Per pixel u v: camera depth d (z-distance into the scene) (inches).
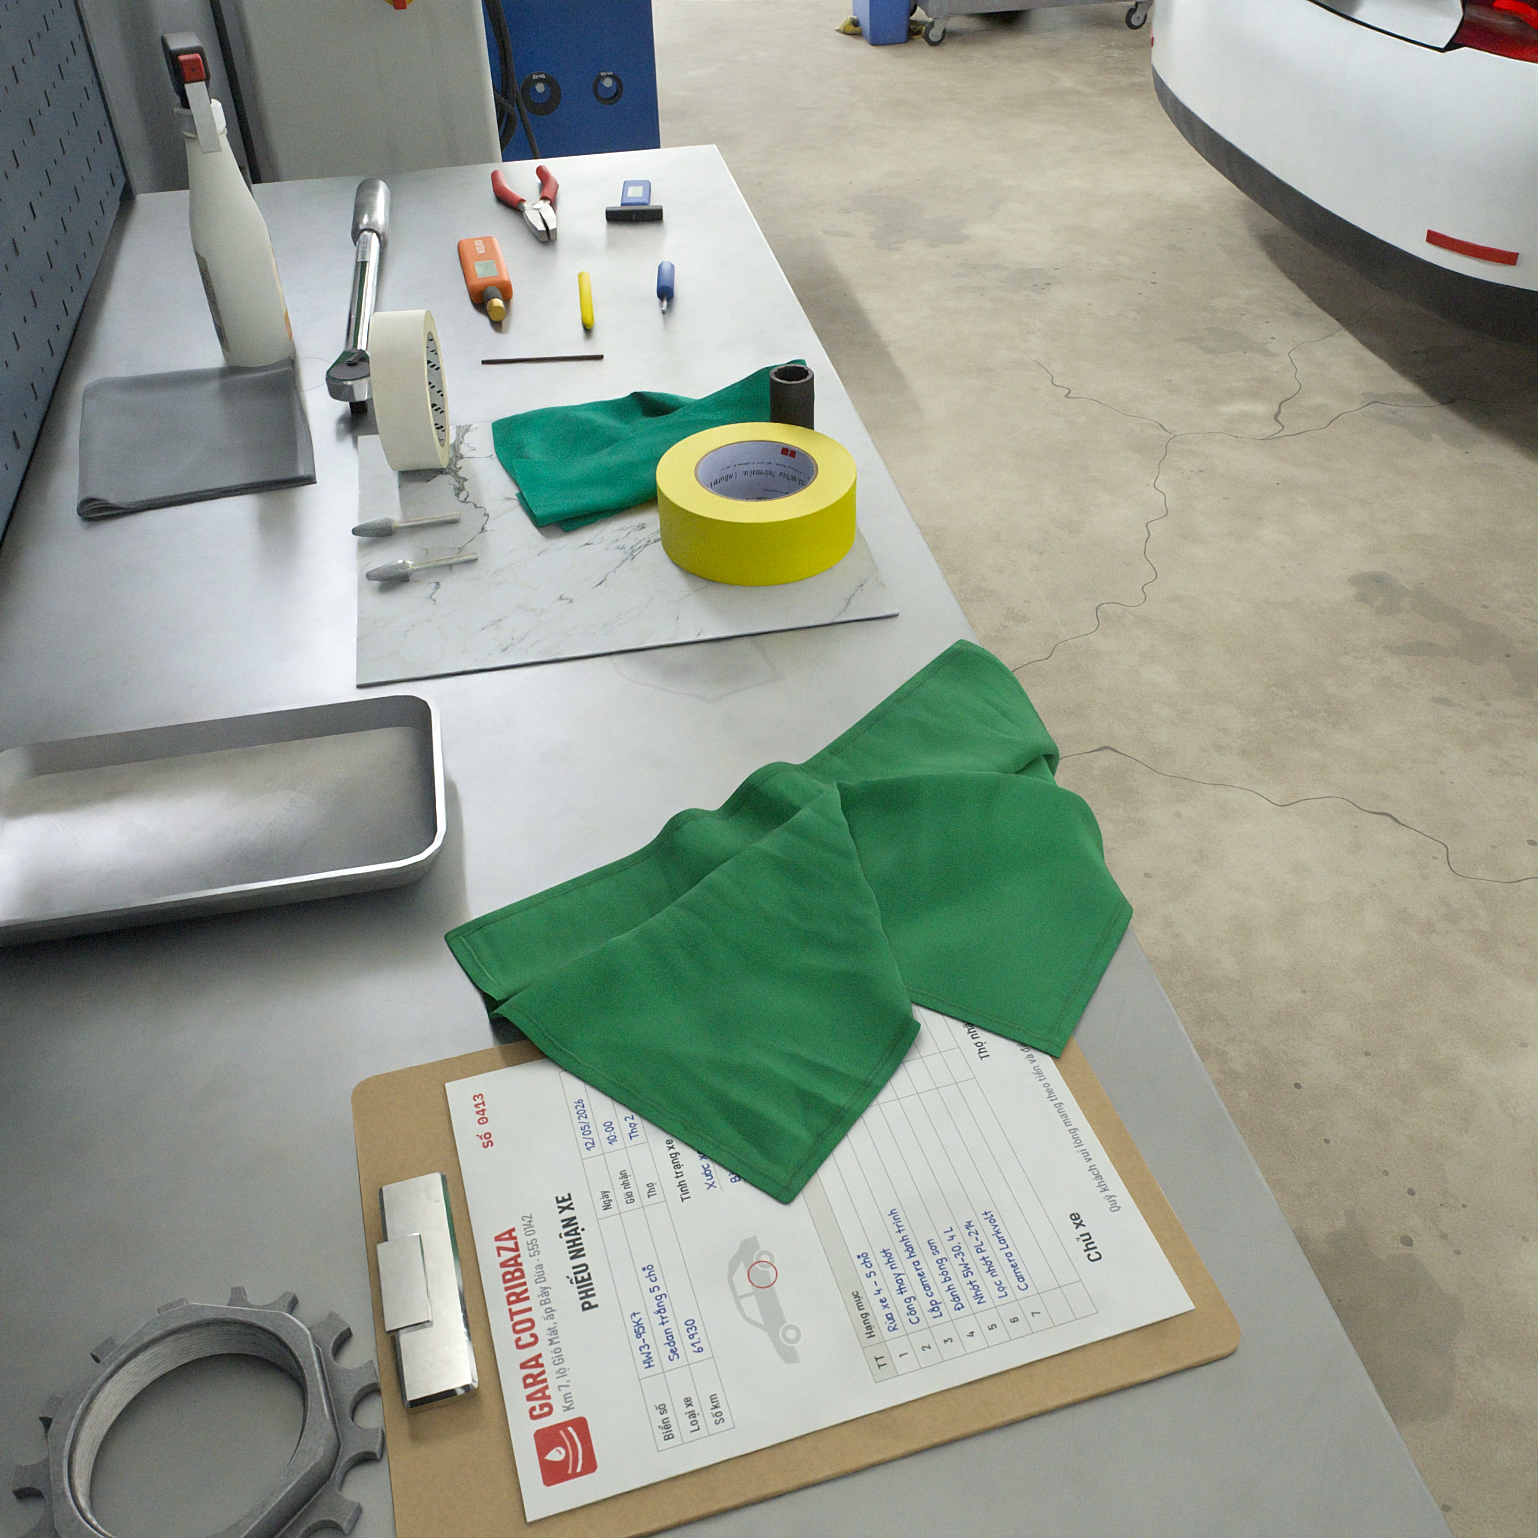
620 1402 22.13
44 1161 25.74
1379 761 87.22
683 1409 22.03
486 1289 23.55
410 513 41.59
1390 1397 58.52
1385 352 127.34
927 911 29.75
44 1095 26.80
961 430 118.34
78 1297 23.78
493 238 54.92
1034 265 142.69
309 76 75.69
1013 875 30.46
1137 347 128.95
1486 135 95.26
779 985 28.14
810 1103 26.08
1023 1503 21.10
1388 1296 61.75
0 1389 22.65
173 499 42.31
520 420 44.90
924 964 28.46
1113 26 203.51
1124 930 29.28
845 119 176.14
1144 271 141.14
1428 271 102.77
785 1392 22.19
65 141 51.96
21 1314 23.58
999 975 28.22
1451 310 103.06
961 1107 26.01
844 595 38.15
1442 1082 69.86
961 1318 23.03
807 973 28.32
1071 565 103.45
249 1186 25.28
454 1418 22.04
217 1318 22.49
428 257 55.63
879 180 160.68
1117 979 28.39
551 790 32.80
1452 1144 67.27
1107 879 30.42
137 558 40.27
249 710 33.23
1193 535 106.06
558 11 105.69
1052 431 117.94
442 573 39.27
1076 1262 23.72
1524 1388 58.70
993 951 28.68
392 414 40.55
